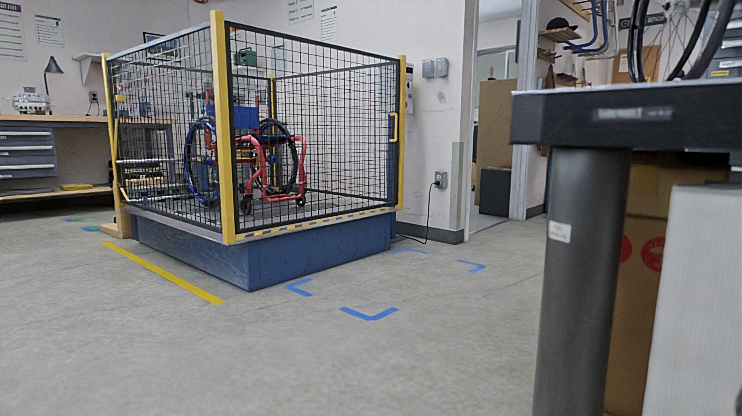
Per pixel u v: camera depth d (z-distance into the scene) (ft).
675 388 2.513
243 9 13.876
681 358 2.474
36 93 11.940
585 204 2.790
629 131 2.415
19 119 11.113
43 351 4.770
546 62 12.357
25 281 7.018
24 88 11.928
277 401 3.918
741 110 2.083
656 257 3.368
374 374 4.376
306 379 4.276
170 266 7.889
